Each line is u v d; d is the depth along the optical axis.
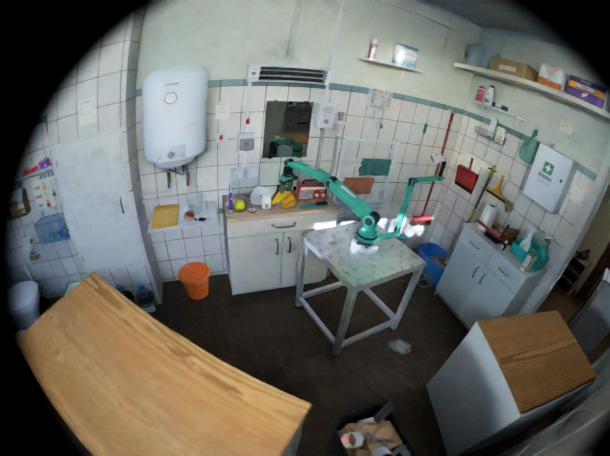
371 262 1.816
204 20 1.197
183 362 0.899
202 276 2.389
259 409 0.820
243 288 2.324
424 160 2.631
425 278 2.905
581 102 1.117
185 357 0.918
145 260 1.869
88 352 0.798
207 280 2.251
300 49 1.596
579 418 0.554
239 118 1.789
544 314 1.544
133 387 0.759
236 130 1.838
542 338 1.368
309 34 1.533
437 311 2.591
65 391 0.626
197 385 0.841
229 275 2.361
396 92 2.068
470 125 2.383
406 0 1.485
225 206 1.973
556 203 1.654
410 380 1.961
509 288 1.932
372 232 1.806
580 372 1.152
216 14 1.197
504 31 1.570
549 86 1.352
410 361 2.104
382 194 2.629
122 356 0.841
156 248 2.140
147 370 0.831
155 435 0.648
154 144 1.321
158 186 1.842
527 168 1.944
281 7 1.318
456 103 2.313
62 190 1.242
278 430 0.771
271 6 1.290
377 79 1.941
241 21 1.303
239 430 0.745
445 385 1.676
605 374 1.337
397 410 1.749
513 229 2.025
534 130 1.767
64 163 1.153
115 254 1.717
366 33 1.640
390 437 1.161
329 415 1.674
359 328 2.321
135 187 1.595
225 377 0.892
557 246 1.810
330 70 1.675
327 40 1.605
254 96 1.724
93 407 0.634
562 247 1.768
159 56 1.242
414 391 1.885
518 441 1.504
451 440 1.467
